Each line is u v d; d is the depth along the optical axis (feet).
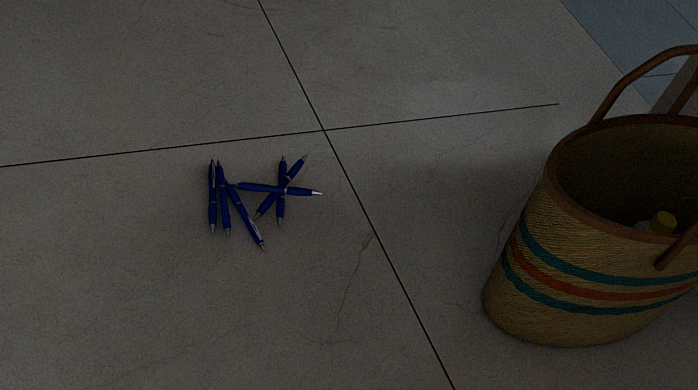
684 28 5.571
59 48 3.920
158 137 3.677
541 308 3.147
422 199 3.816
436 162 4.017
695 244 2.783
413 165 3.962
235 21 4.403
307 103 4.085
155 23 4.226
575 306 3.097
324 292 3.311
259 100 4.013
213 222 3.374
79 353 2.871
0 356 2.793
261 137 3.838
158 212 3.385
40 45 3.902
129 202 3.384
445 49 4.704
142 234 3.289
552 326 3.230
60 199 3.309
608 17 5.420
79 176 3.414
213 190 3.494
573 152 3.119
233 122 3.862
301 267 3.370
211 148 3.710
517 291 3.151
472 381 3.191
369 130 4.059
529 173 4.131
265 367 3.012
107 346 2.916
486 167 4.082
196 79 4.006
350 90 4.238
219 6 4.460
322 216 3.591
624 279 2.932
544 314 3.170
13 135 3.479
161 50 4.091
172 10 4.335
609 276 2.916
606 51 5.119
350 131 4.020
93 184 3.403
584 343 3.368
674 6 5.756
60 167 3.422
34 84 3.716
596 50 5.098
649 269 2.897
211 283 3.208
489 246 3.713
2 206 3.217
